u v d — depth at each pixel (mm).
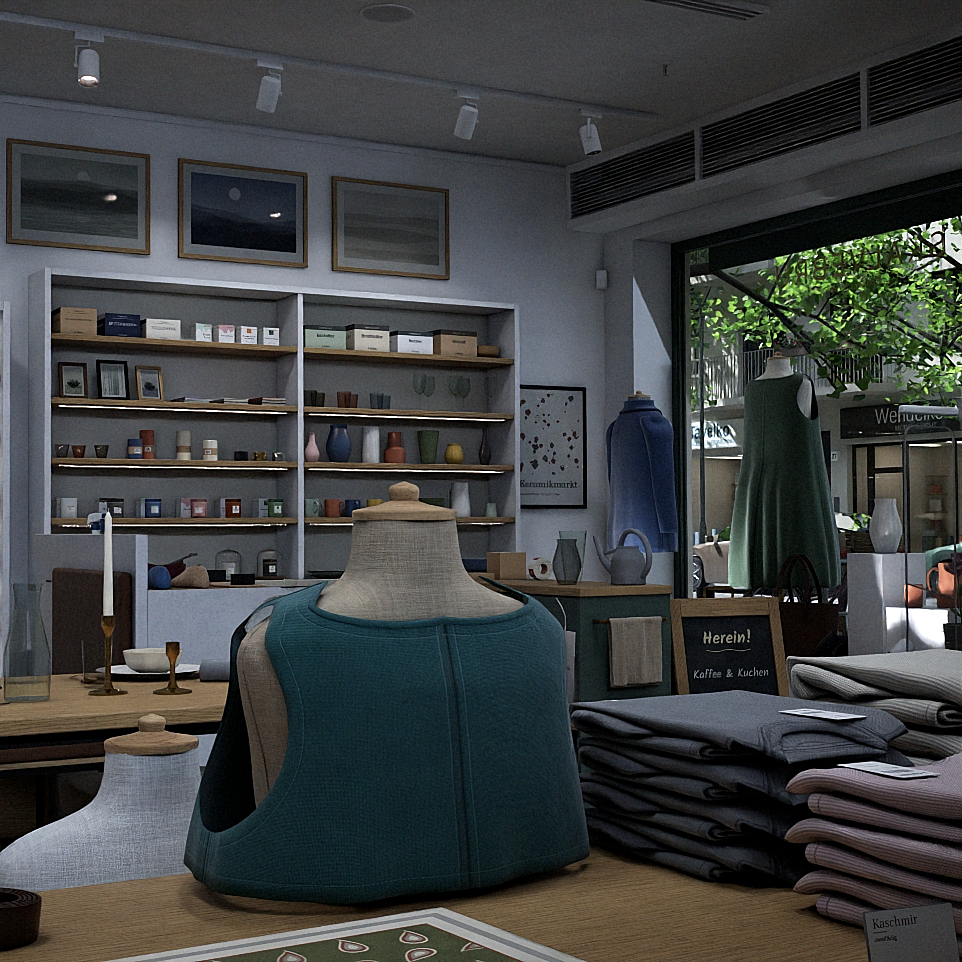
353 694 1501
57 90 7529
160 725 1819
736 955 1323
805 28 6656
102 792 1794
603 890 1562
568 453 9109
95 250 7757
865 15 6490
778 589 7094
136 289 7835
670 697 1868
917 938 1224
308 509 8034
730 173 7890
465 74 7303
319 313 8353
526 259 9027
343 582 1591
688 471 9201
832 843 1459
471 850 1533
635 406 8395
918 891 1341
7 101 7561
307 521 7981
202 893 1559
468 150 8778
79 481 7685
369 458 8237
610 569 5937
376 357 8253
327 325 8375
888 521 6967
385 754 1503
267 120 8106
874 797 1393
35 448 7451
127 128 7867
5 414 7158
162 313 7919
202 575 5247
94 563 5458
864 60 7086
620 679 5622
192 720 3192
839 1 6315
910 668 1865
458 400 8764
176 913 1479
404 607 1561
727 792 1609
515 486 8597
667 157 8762
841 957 1315
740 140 7831
